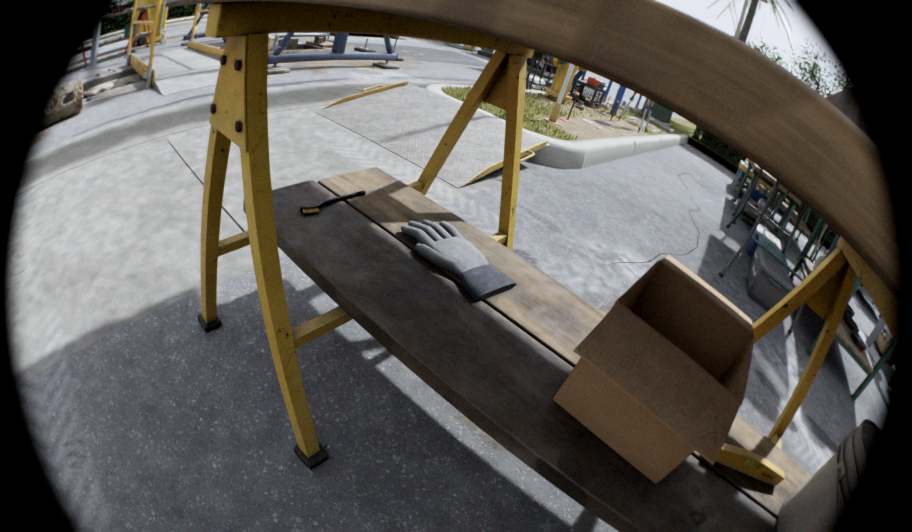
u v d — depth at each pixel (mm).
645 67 129
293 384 639
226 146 545
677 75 122
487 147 2175
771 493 527
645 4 115
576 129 3073
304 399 668
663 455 500
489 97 963
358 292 688
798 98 92
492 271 801
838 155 88
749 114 109
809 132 94
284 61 3044
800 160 101
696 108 123
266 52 411
